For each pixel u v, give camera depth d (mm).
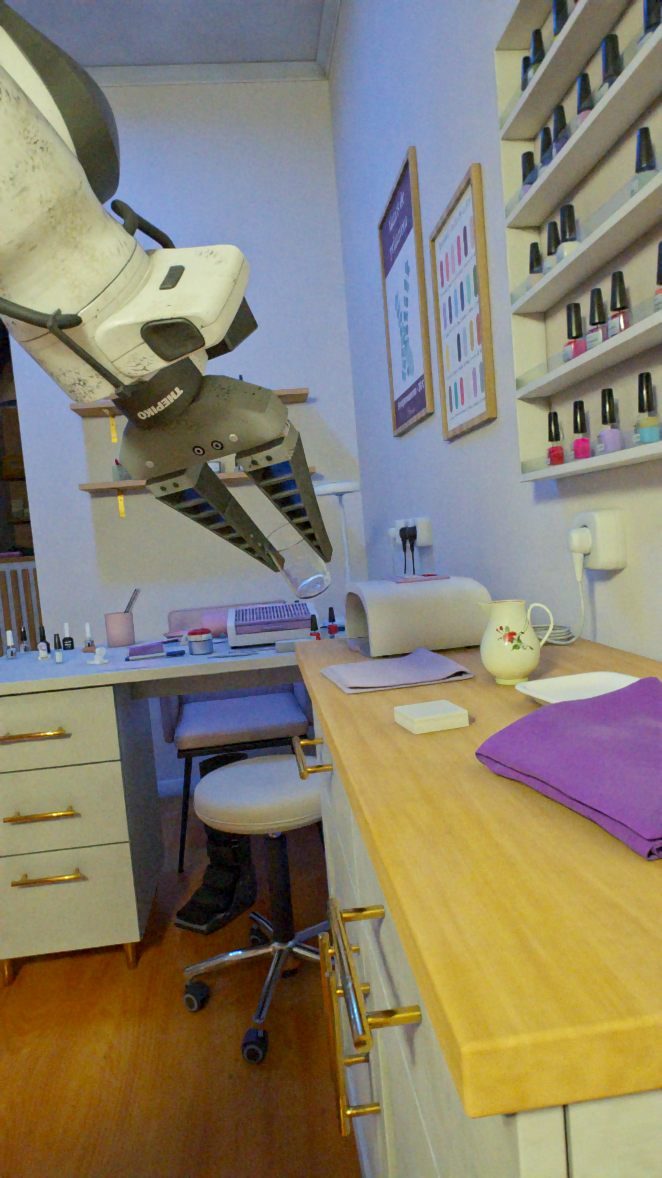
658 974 287
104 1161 1283
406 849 416
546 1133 272
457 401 1596
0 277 371
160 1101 1411
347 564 2266
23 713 1742
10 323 397
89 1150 1309
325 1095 1391
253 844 2561
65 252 372
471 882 372
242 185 2978
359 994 476
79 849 1777
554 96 988
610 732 505
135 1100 1419
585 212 962
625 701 547
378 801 493
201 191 2965
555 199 1015
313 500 531
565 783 444
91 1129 1356
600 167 914
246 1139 1304
